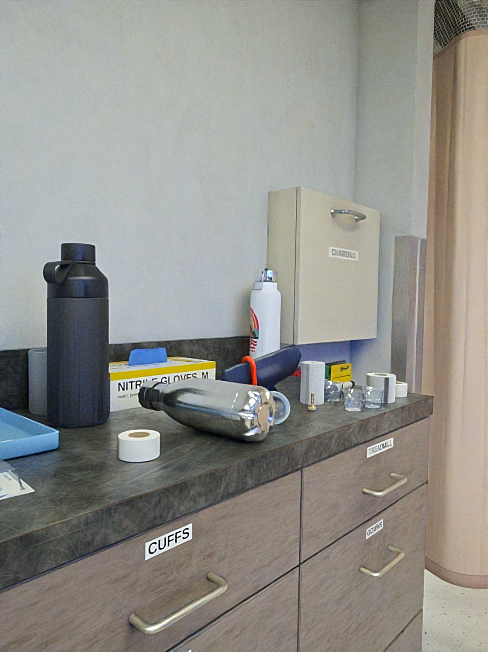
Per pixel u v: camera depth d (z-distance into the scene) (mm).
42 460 552
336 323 1358
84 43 884
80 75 881
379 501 842
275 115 1291
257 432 618
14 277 812
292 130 1348
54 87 847
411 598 966
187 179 1078
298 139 1370
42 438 578
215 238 1149
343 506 751
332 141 1497
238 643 582
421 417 951
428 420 988
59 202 863
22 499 444
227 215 1175
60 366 685
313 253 1259
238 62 1179
